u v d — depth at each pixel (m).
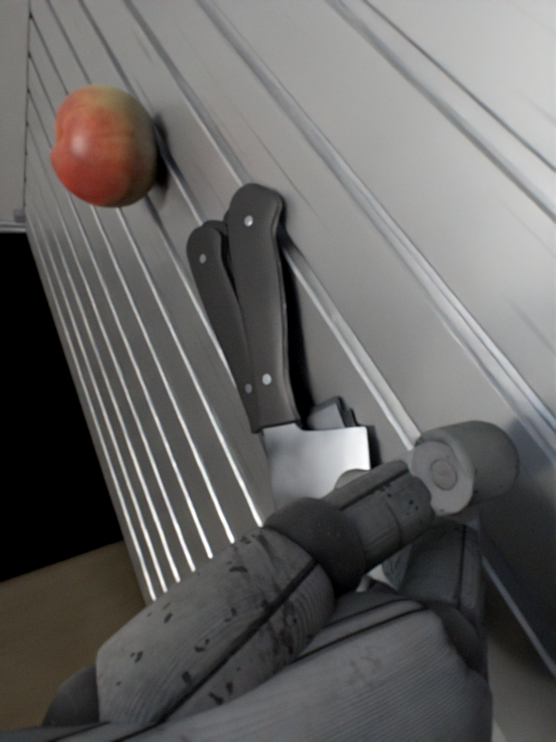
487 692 0.078
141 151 0.333
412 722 0.069
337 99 0.212
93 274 0.556
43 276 0.794
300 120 0.246
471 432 0.116
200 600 0.075
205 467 0.389
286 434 0.241
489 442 0.114
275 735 0.062
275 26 0.238
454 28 0.164
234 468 0.342
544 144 0.146
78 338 0.660
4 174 0.784
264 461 0.306
